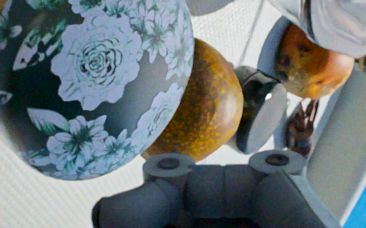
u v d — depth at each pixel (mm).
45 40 124
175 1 154
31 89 127
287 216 98
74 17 126
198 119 230
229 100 236
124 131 157
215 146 246
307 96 455
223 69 242
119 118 151
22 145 137
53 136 137
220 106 232
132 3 137
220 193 117
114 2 132
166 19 151
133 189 111
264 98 339
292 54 422
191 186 118
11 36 127
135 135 164
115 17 133
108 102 143
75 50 128
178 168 121
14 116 131
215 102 230
